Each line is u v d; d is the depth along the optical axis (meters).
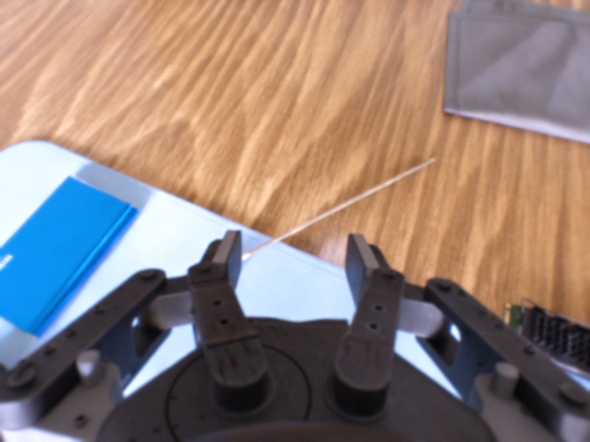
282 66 0.267
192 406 0.073
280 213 0.206
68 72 0.267
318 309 0.176
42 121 0.243
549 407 0.076
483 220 0.202
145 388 0.077
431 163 0.222
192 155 0.227
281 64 0.268
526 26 0.279
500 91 0.245
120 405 0.073
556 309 0.177
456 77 0.255
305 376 0.081
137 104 0.250
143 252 0.192
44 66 0.270
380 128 0.236
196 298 0.099
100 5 0.308
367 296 0.103
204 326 0.088
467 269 0.188
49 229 0.189
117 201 0.197
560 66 0.256
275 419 0.070
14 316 0.167
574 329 0.168
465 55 0.267
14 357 0.167
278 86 0.256
